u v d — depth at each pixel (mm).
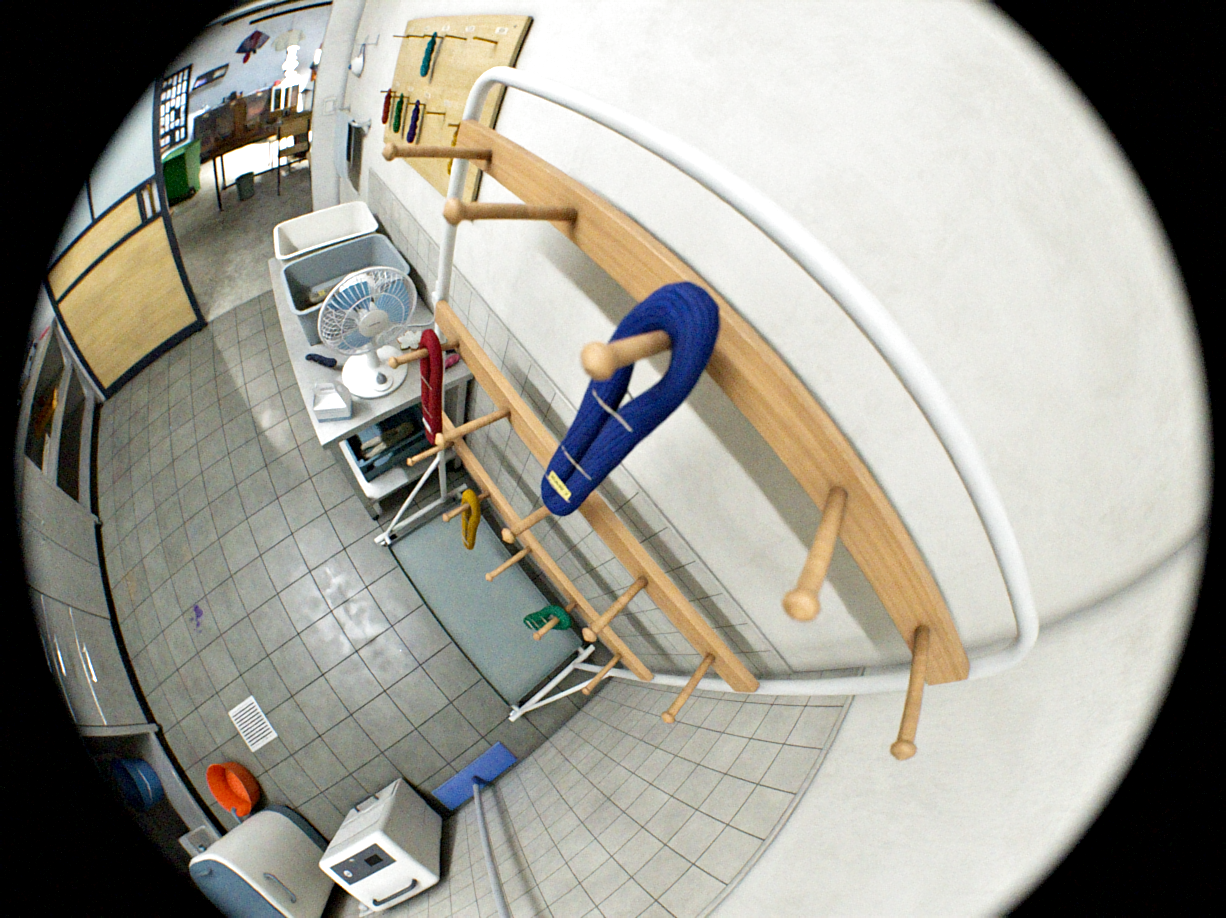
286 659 941
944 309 258
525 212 243
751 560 655
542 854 543
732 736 657
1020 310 186
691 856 378
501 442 1187
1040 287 154
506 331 837
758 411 268
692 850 392
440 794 942
